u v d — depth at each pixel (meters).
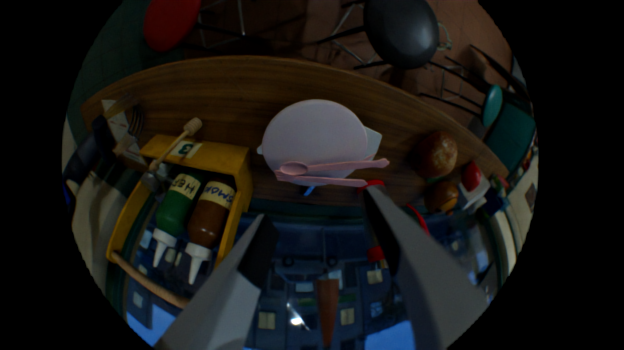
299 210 0.377
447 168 0.163
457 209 0.476
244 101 0.169
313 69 0.142
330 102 0.129
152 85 0.132
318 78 0.149
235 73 0.143
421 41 0.247
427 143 0.187
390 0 0.184
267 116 0.185
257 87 0.157
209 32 0.654
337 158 0.164
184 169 0.198
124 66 0.269
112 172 0.244
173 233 0.138
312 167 0.162
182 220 0.152
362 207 0.263
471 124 1.005
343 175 0.194
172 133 0.200
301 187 0.297
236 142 0.216
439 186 0.269
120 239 0.088
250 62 0.135
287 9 0.601
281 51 0.811
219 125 0.193
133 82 0.117
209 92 0.156
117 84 0.104
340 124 0.137
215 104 0.169
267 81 0.152
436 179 0.270
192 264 0.121
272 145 0.158
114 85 0.102
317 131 0.141
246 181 0.232
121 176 0.254
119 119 0.155
